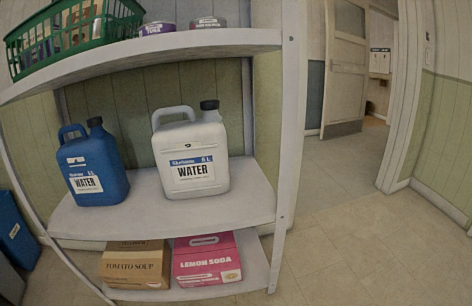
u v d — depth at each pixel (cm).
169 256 76.3
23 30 16.3
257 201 54.0
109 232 39.8
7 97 18.4
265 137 82.1
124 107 62.5
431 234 82.3
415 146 118.4
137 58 31.8
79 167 42.1
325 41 210.4
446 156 96.5
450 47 73.1
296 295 69.8
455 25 60.3
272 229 107.0
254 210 50.5
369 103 356.5
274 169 90.1
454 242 67.7
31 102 46.5
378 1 196.4
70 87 52.2
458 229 75.1
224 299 69.5
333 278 75.3
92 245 82.6
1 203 40.1
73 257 74.3
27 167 55.0
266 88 73.5
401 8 81.0
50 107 51.5
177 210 50.3
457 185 85.4
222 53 46.6
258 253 82.6
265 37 31.1
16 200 56.7
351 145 225.0
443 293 42.5
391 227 98.5
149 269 59.8
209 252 69.9
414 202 115.2
